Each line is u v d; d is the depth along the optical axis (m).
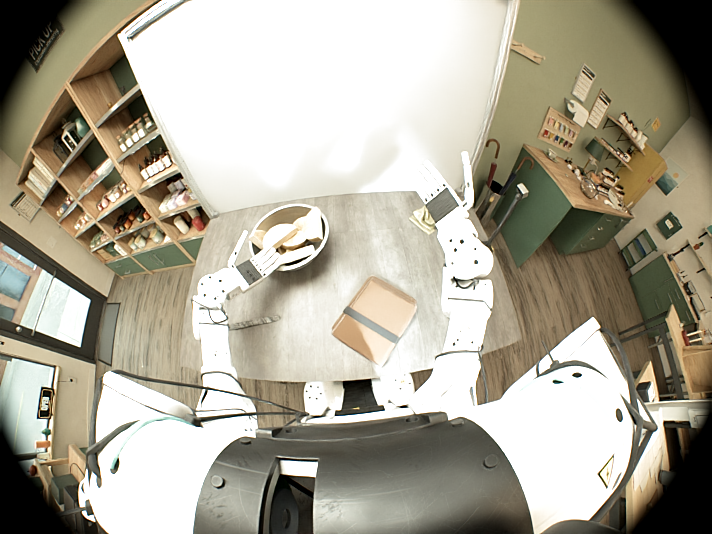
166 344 1.277
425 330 0.670
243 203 0.966
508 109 0.895
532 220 1.269
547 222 1.094
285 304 0.734
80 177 0.519
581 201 0.787
